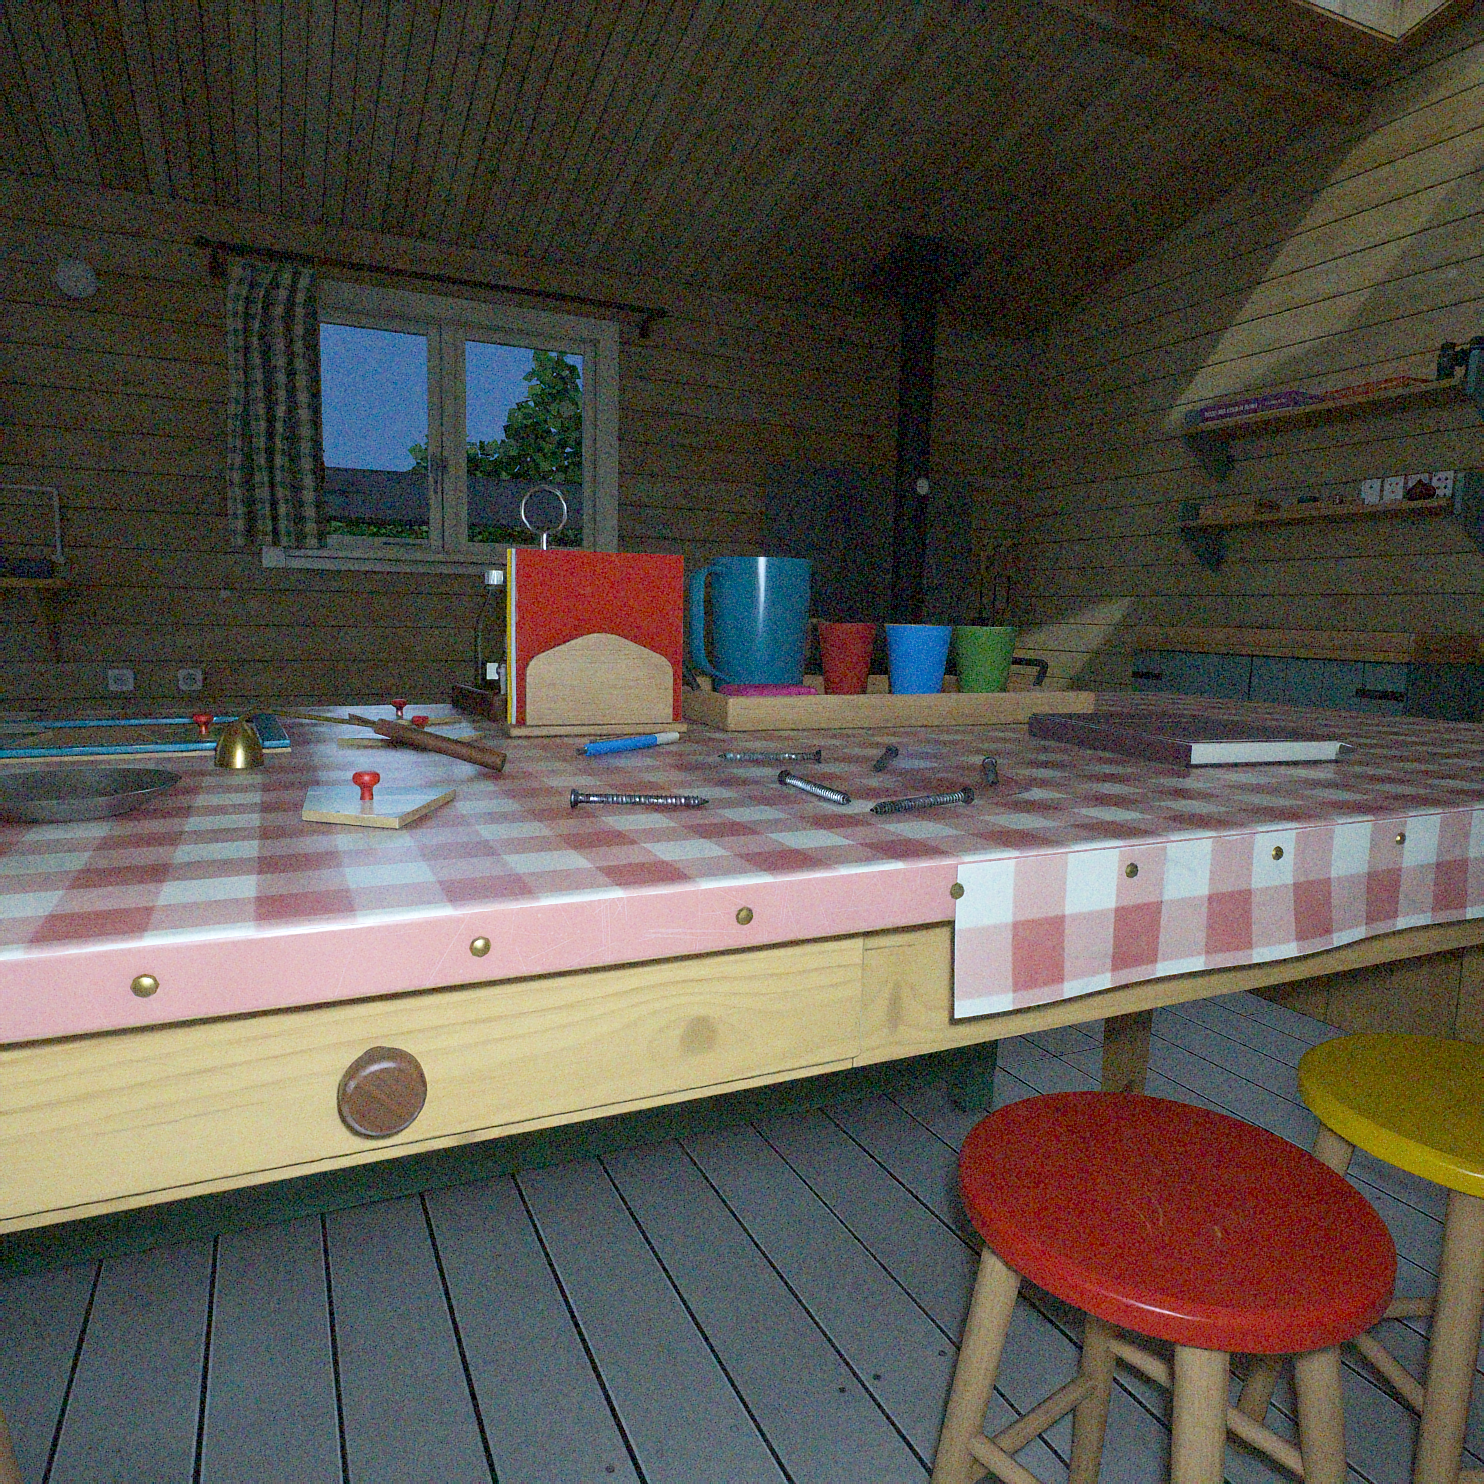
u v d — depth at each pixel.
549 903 0.406
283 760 0.748
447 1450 1.035
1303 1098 0.930
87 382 2.996
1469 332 2.794
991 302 4.058
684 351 3.759
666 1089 0.498
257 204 3.095
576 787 0.662
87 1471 0.999
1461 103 2.790
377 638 3.428
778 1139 1.666
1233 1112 1.791
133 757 0.740
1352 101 2.986
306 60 2.584
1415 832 0.640
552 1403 1.100
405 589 3.447
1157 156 3.261
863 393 4.092
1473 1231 0.804
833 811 0.600
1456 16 2.785
